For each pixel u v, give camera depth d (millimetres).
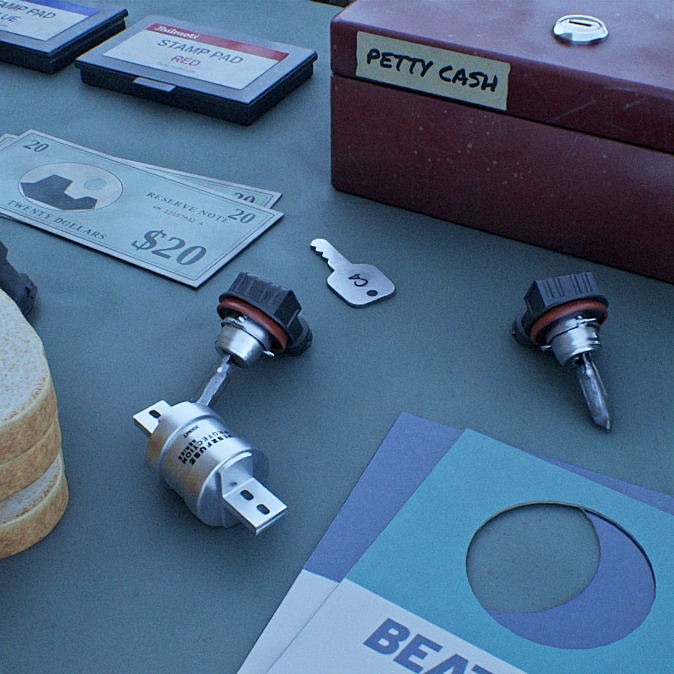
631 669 306
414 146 475
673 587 328
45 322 435
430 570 334
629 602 326
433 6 470
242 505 336
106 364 414
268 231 485
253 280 397
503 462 370
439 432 383
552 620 321
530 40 442
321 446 379
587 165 439
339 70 471
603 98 419
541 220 464
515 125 445
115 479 367
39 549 344
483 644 313
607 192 441
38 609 326
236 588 332
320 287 452
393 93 464
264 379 407
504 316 436
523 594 330
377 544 342
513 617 322
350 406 395
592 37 438
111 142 549
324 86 597
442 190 481
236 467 336
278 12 678
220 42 607
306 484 365
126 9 648
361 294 445
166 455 346
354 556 340
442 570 334
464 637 315
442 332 429
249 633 319
